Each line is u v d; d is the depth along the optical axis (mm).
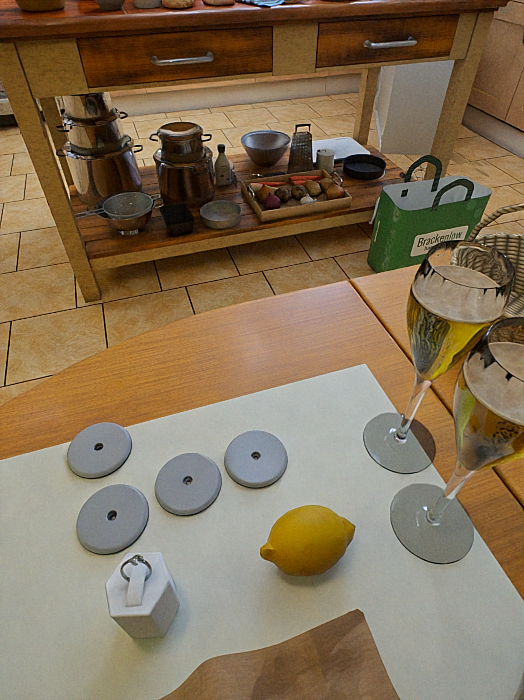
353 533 342
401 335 533
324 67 1413
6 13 1147
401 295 587
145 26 1169
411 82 2448
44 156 1319
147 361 501
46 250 1969
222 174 1944
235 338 528
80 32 1135
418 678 298
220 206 1819
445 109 1691
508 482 401
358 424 442
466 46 1517
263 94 3376
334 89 3526
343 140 2303
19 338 1574
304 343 523
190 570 345
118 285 1793
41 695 291
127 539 355
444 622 321
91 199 1820
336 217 1839
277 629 317
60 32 1121
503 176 2517
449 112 1675
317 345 521
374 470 406
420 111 2546
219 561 350
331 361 503
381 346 520
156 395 467
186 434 433
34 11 1159
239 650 309
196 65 1290
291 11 1251
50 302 1715
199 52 1271
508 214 2212
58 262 1904
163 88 3095
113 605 275
